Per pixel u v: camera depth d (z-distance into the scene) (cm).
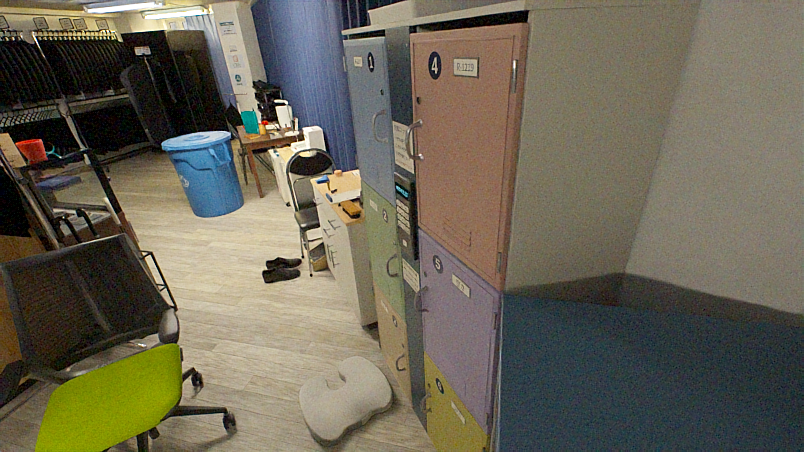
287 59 428.0
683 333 64.2
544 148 68.2
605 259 94.8
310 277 293.1
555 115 66.0
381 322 185.2
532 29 56.5
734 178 74.7
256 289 282.6
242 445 171.3
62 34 568.0
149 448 172.6
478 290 88.0
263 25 535.4
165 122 636.8
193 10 601.6
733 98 71.5
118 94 625.6
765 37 65.2
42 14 528.3
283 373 208.0
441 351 120.1
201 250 343.8
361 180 153.3
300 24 333.7
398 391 192.9
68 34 575.8
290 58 414.5
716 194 78.3
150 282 160.2
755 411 50.7
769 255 72.8
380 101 112.5
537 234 77.7
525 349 63.0
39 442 130.3
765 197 71.0
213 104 738.7
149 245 359.1
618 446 47.5
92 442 131.3
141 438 156.9
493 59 62.9
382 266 157.3
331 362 213.2
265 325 245.1
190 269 314.5
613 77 68.8
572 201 78.5
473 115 72.1
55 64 527.2
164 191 500.2
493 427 104.6
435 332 120.6
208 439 175.0
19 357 202.5
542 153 68.4
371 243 164.0
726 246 79.1
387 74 103.2
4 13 494.3
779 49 64.0
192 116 662.7
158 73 578.5
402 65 93.7
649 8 65.8
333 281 286.3
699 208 82.0
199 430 179.4
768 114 67.5
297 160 305.3
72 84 538.2
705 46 73.4
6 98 472.5
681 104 79.9
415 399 164.6
